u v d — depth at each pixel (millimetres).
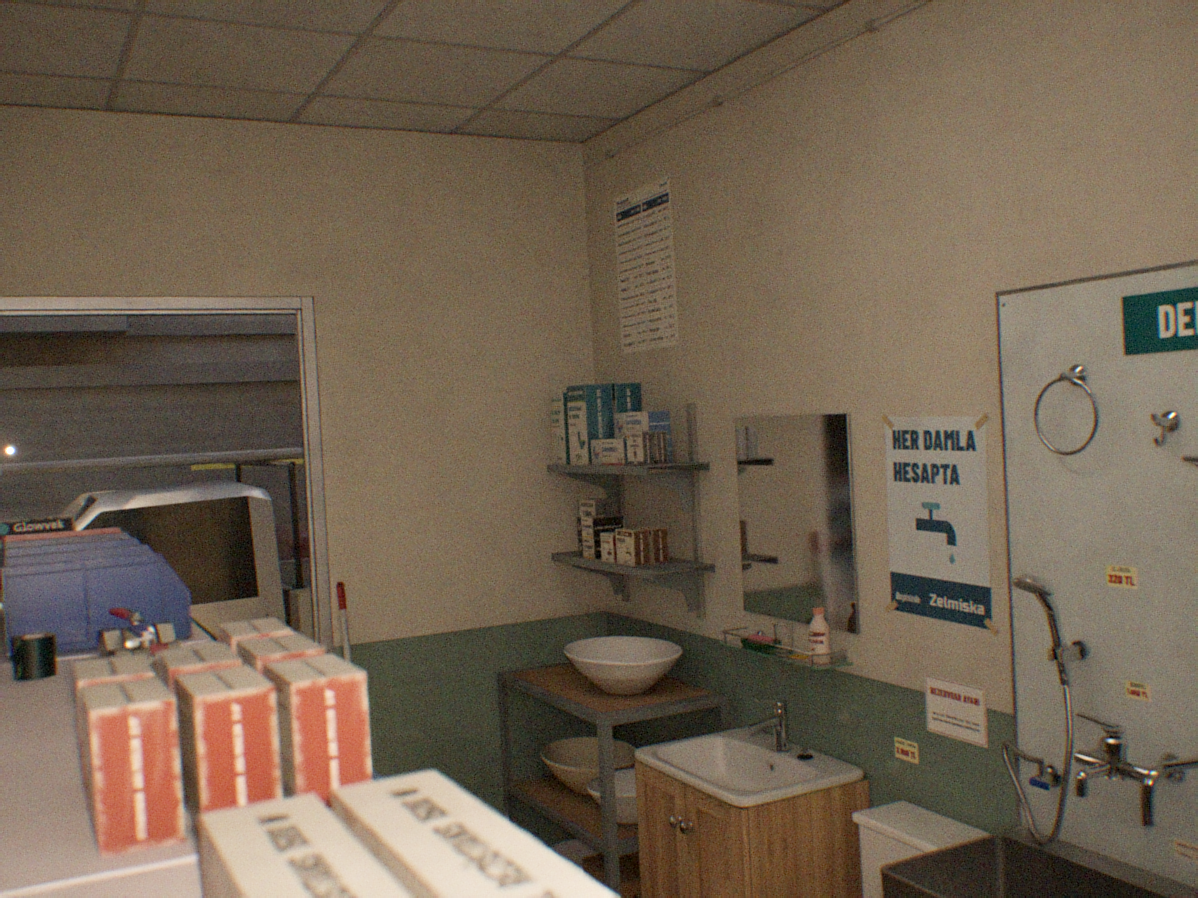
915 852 2823
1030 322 2593
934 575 2980
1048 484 2573
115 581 1601
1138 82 2369
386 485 4238
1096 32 2452
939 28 2857
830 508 3327
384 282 4238
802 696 3514
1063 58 2533
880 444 3140
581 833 3838
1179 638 2299
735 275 3708
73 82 3494
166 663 931
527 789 4309
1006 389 2667
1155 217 2354
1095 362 2444
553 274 4547
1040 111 2598
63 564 1570
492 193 4432
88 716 790
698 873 3275
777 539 3564
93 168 3791
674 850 3405
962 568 2891
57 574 1567
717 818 3183
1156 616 2344
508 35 3298
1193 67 2258
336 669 872
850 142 3179
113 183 3819
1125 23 2388
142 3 2895
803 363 3421
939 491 2948
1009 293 2640
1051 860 2512
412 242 4287
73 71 3391
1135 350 2350
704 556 3966
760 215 3570
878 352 3127
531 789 4306
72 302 3765
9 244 3677
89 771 816
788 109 3415
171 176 3903
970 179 2797
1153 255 2363
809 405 3407
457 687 4358
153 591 1623
